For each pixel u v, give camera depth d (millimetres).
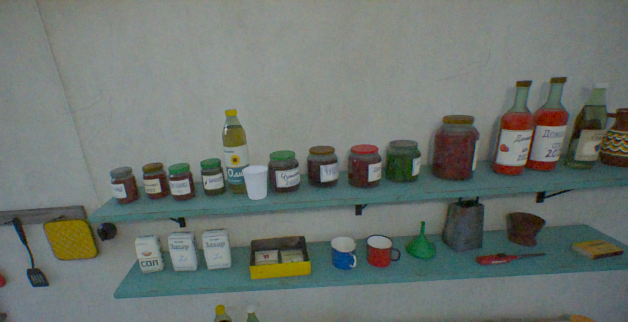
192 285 1008
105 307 1330
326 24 923
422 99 994
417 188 887
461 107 1000
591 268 930
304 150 1063
